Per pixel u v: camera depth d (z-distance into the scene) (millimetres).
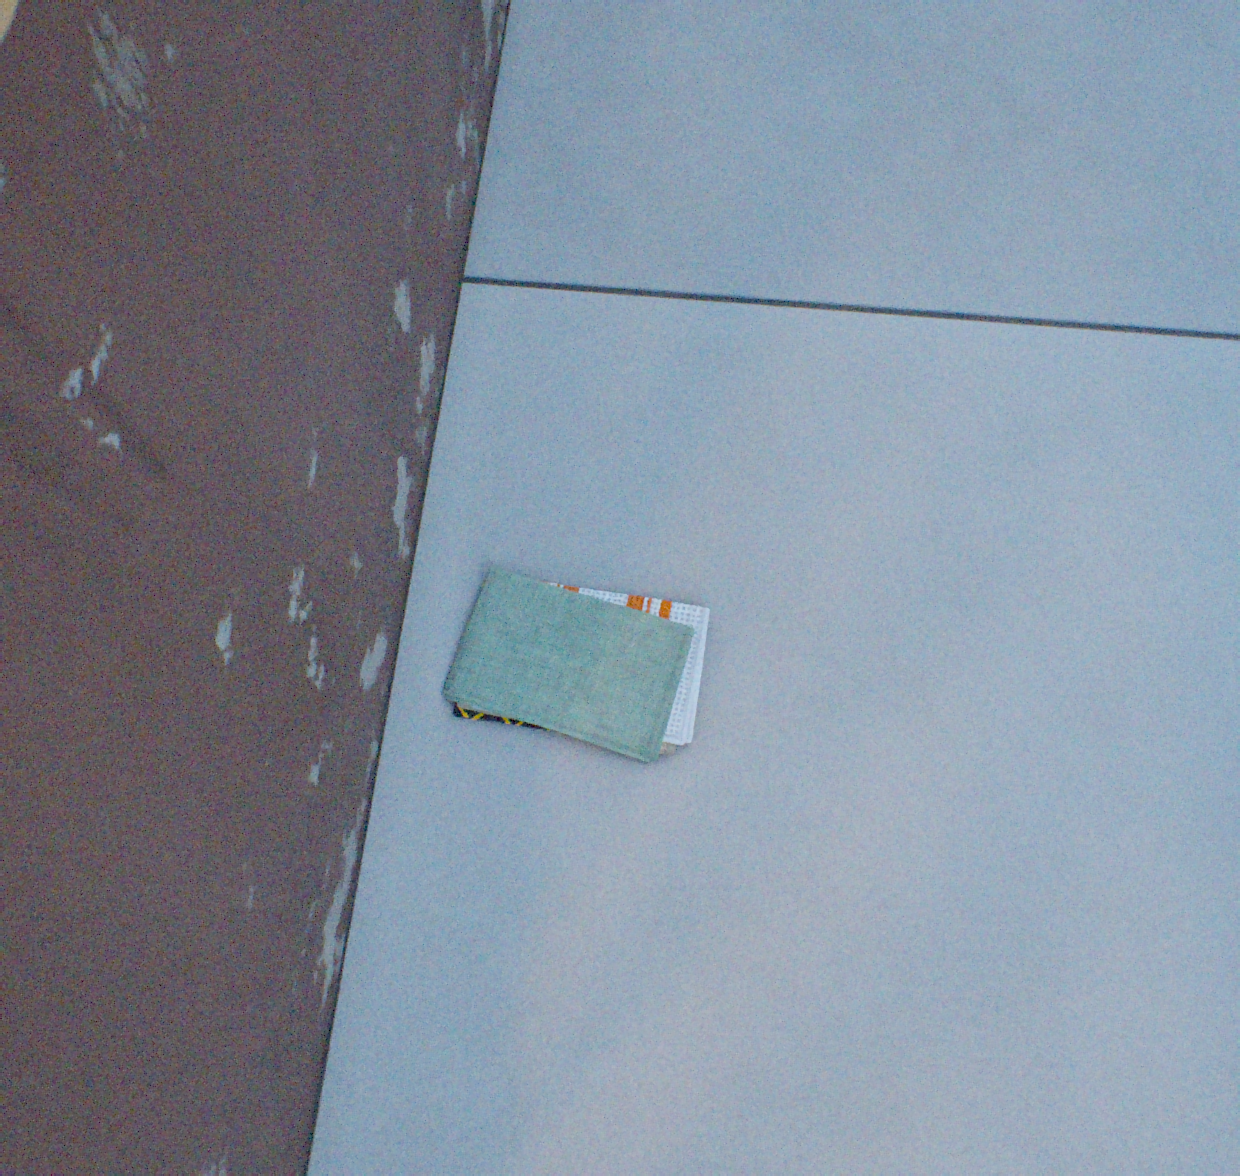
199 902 621
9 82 391
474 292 1215
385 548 981
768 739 1021
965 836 989
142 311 501
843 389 1173
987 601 1080
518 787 999
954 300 1222
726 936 951
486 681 1021
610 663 1030
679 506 1115
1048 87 1352
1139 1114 902
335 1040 913
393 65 886
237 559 637
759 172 1290
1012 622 1071
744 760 1013
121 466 493
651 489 1122
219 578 613
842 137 1314
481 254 1235
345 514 848
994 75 1358
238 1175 722
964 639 1063
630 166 1290
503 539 1097
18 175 400
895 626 1067
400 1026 918
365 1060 908
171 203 521
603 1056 912
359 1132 887
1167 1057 919
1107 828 994
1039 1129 896
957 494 1126
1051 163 1304
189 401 557
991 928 958
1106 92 1350
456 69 1121
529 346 1188
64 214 432
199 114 543
